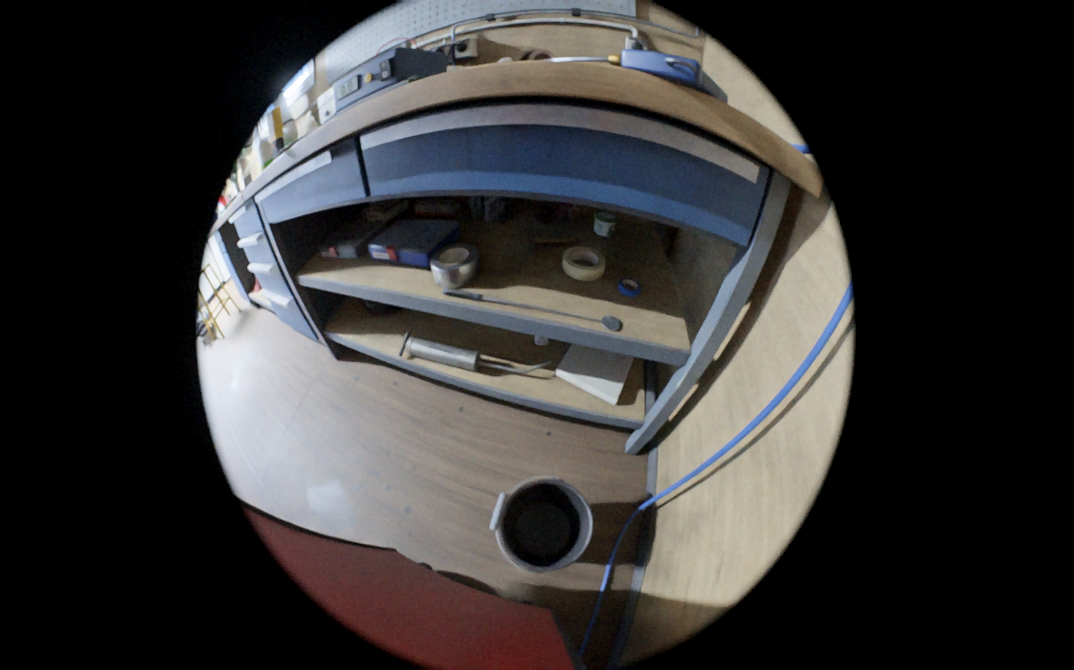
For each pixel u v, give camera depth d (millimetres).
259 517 111
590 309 532
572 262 599
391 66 194
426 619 159
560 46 518
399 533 573
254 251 660
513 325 535
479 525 622
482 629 183
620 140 242
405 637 100
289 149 267
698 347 421
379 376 972
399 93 207
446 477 720
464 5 411
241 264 1060
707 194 244
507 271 625
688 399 587
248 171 1047
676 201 268
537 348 845
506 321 533
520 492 530
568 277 608
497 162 303
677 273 824
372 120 235
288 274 665
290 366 971
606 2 331
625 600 433
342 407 856
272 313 1278
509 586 494
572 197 313
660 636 215
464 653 110
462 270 558
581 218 859
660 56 122
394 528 581
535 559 499
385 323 925
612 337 482
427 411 878
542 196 341
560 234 765
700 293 614
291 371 950
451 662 86
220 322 1241
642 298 560
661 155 237
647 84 155
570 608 438
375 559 282
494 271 625
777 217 208
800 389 192
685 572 294
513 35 510
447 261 624
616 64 162
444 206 873
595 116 208
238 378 857
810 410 161
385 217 898
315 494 590
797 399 195
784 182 171
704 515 338
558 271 625
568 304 542
